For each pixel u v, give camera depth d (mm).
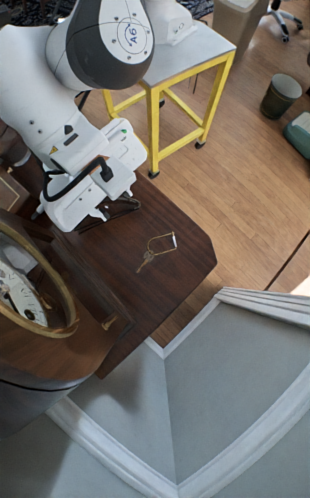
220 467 276
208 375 597
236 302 830
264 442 257
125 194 408
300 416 254
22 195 404
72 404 323
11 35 162
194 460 343
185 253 452
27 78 191
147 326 438
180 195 1255
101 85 199
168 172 1275
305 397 263
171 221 461
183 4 1483
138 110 1338
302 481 173
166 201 466
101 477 236
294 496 165
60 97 234
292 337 425
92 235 465
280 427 259
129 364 685
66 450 240
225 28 1091
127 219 465
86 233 466
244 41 1136
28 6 1601
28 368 112
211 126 1302
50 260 426
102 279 453
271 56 1371
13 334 123
